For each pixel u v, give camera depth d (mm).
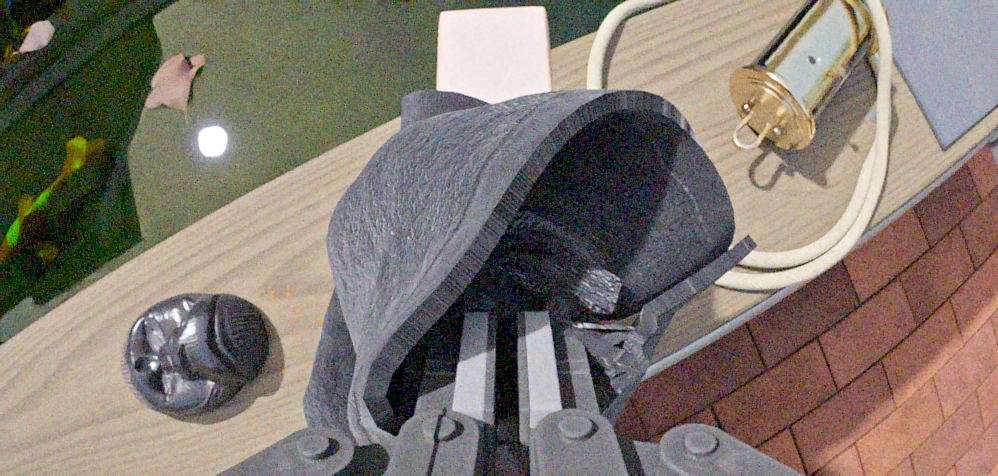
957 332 738
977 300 745
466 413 88
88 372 274
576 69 291
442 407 95
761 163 273
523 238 124
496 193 102
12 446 265
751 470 68
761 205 268
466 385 95
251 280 279
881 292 773
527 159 101
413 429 82
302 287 276
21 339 282
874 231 388
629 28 295
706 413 761
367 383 91
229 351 244
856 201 256
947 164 263
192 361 239
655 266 131
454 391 99
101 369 274
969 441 685
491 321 116
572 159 135
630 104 115
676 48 290
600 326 121
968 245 770
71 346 278
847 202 264
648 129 129
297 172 290
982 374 711
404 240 127
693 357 782
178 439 262
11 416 270
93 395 270
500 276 125
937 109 266
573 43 295
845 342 763
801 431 739
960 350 731
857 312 771
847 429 729
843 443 725
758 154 274
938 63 273
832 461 724
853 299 777
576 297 119
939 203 795
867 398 736
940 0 284
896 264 781
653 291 132
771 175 271
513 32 158
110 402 269
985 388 704
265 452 74
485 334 111
